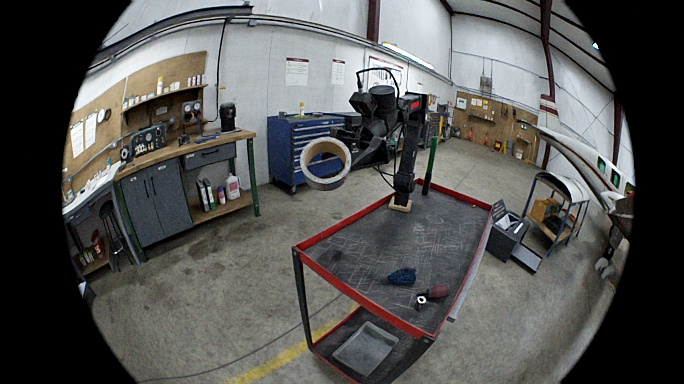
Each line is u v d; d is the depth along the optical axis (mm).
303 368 889
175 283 1208
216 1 1442
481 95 7512
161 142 1446
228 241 1840
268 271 1589
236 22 1721
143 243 1213
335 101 3534
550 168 6016
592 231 1831
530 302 1157
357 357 885
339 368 815
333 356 855
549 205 1936
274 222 2220
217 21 1536
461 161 5059
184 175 2052
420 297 447
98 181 686
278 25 2168
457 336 1074
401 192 869
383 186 3259
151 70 1155
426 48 5833
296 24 2378
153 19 652
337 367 821
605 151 2251
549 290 1179
